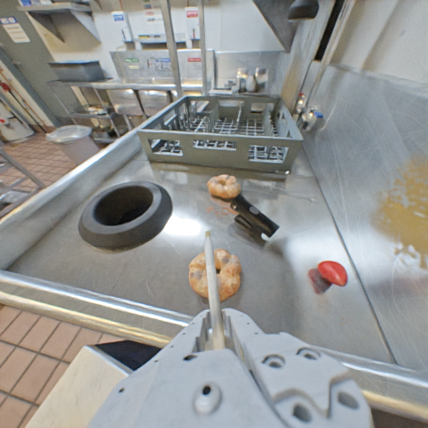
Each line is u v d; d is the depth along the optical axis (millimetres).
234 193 364
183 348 63
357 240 259
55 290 188
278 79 1334
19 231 277
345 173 312
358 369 138
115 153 460
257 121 778
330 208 345
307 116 459
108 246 279
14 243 272
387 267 204
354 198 278
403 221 192
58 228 324
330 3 497
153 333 157
